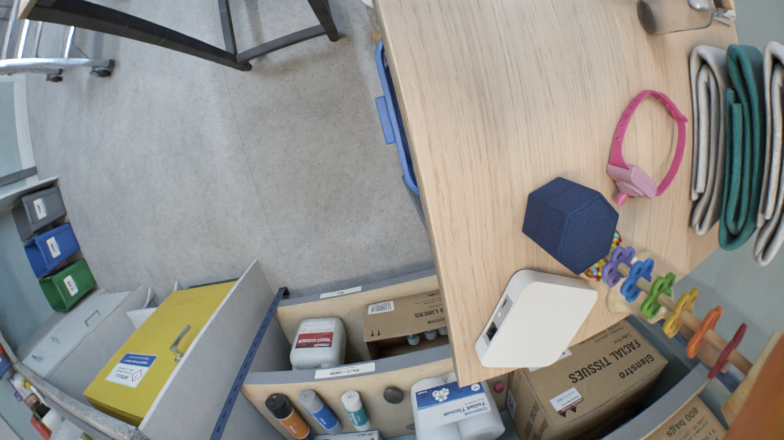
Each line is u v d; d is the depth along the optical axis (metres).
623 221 0.205
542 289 0.190
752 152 0.105
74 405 0.267
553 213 0.157
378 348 1.079
